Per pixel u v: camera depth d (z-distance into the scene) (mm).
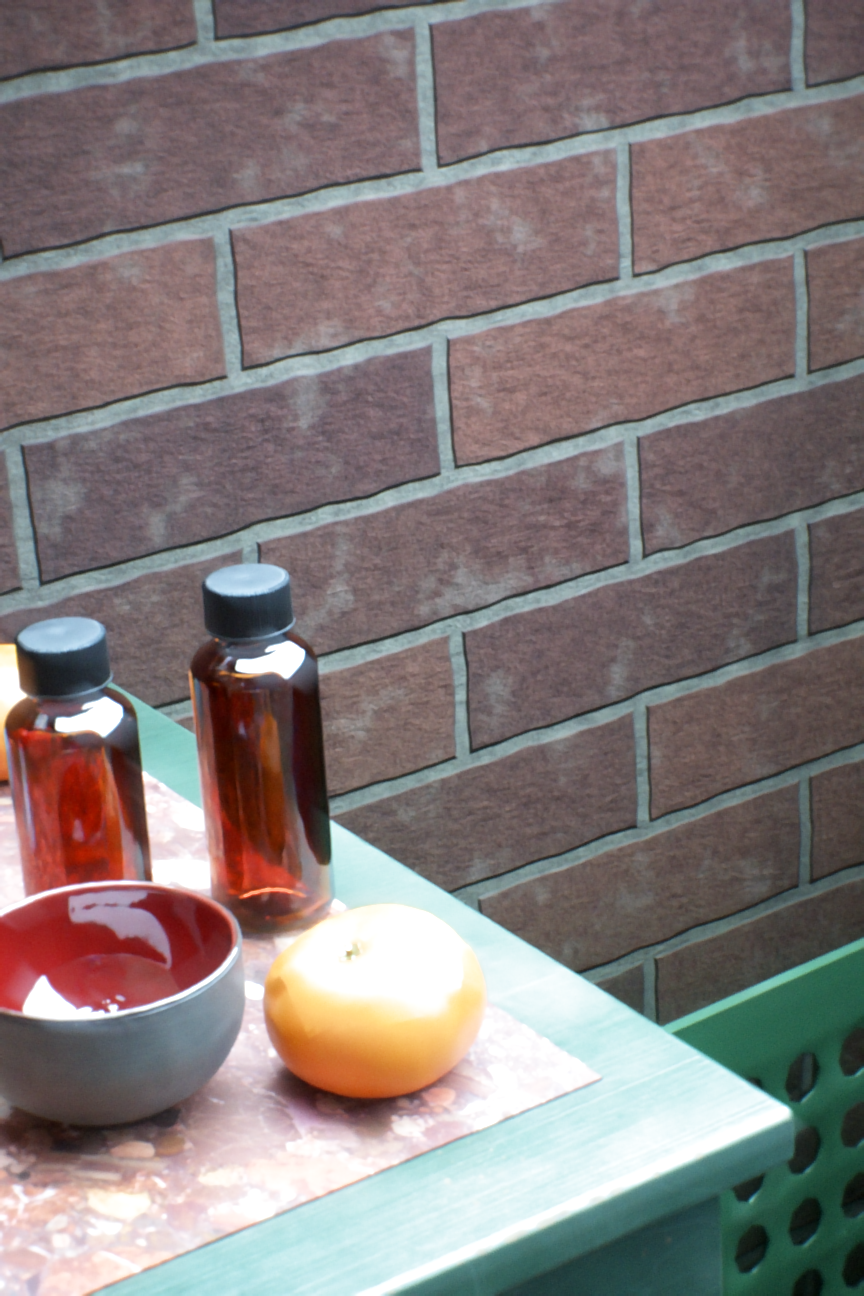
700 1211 917
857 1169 1616
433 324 1377
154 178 1269
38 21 1217
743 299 1482
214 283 1302
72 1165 890
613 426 1458
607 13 1381
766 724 1580
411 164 1343
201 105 1272
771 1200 1580
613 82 1395
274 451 1347
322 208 1323
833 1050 1577
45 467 1281
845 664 1601
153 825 1107
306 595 1381
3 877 1074
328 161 1317
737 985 1627
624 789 1535
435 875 1478
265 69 1285
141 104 1255
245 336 1319
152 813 1117
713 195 1451
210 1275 834
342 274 1339
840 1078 1587
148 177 1267
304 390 1346
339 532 1381
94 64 1237
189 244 1289
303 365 1342
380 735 1431
